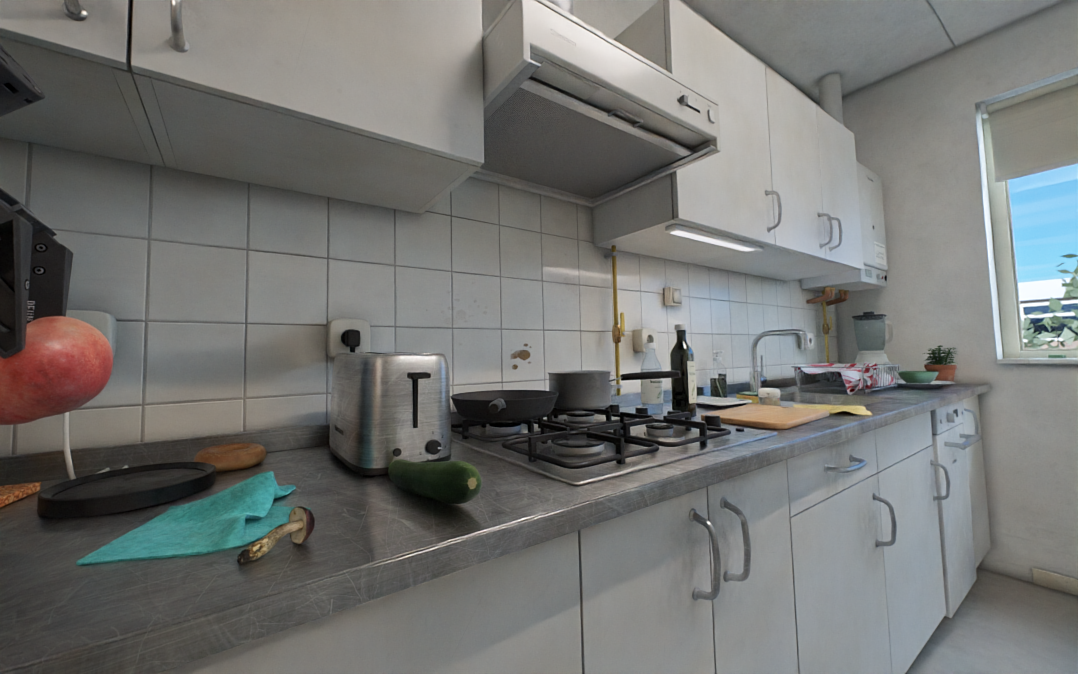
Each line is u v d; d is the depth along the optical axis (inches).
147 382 29.51
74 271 27.79
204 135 26.57
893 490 50.15
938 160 86.24
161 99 22.86
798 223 61.58
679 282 65.68
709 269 70.69
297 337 35.01
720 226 49.39
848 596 40.95
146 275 29.83
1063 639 60.49
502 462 28.45
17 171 26.61
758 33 79.65
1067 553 72.05
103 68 20.37
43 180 27.24
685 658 26.40
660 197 46.75
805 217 63.10
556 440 29.51
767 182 56.83
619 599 23.47
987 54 80.83
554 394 39.12
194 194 31.67
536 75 30.87
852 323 97.80
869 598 43.91
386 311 39.36
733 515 30.45
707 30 50.45
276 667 14.21
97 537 17.48
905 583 50.53
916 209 88.91
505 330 46.76
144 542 16.67
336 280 37.02
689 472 25.19
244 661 13.72
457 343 43.31
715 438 33.75
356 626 15.70
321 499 21.67
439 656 17.43
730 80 52.85
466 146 30.49
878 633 44.72
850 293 98.22
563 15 29.84
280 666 14.27
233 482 25.04
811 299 90.66
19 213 12.68
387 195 36.96
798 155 63.05
